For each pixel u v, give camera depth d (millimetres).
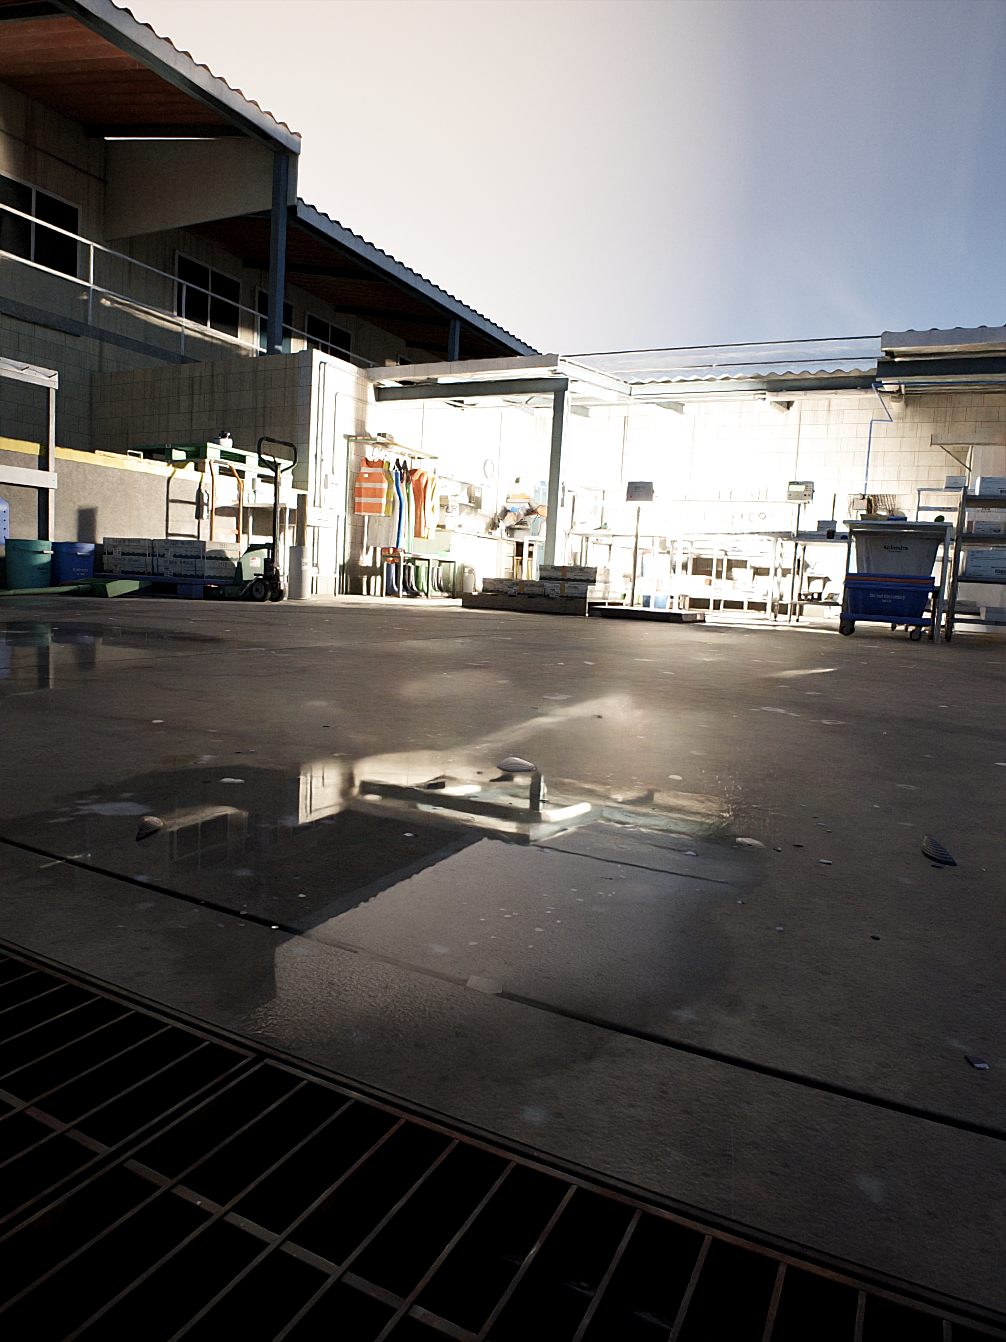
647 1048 462
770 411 11400
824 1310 308
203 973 517
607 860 781
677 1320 285
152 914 600
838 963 583
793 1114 407
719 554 12325
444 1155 366
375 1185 369
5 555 5609
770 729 1607
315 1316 285
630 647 3635
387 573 9527
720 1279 325
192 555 6180
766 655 3627
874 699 2204
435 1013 487
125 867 689
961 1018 511
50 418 6206
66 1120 399
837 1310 306
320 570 8591
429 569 9912
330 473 9294
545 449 14171
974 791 1157
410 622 4616
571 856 787
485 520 12639
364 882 690
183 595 6051
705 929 632
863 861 818
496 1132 383
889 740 1554
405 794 977
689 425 13060
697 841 856
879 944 619
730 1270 323
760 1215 337
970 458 9616
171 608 4698
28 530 6201
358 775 1052
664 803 1003
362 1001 496
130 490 6977
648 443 13374
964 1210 344
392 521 9751
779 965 576
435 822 872
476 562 11293
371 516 9885
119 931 568
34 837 747
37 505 6244
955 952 610
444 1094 410
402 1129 386
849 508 11904
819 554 12357
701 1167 366
